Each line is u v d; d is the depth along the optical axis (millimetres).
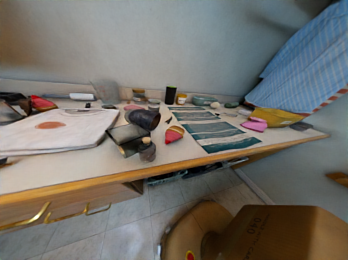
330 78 414
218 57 553
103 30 368
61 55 393
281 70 551
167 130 277
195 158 246
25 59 378
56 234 550
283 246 184
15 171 166
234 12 418
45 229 561
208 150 270
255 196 877
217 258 236
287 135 439
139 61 475
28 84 428
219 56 550
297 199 655
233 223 323
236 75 681
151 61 487
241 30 477
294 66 505
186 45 470
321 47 427
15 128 227
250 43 535
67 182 163
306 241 172
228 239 272
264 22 474
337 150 500
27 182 154
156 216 672
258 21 464
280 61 557
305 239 175
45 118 279
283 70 543
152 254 530
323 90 434
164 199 768
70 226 583
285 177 701
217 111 640
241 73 678
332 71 406
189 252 425
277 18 474
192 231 485
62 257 489
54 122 262
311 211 216
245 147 308
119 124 344
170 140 266
